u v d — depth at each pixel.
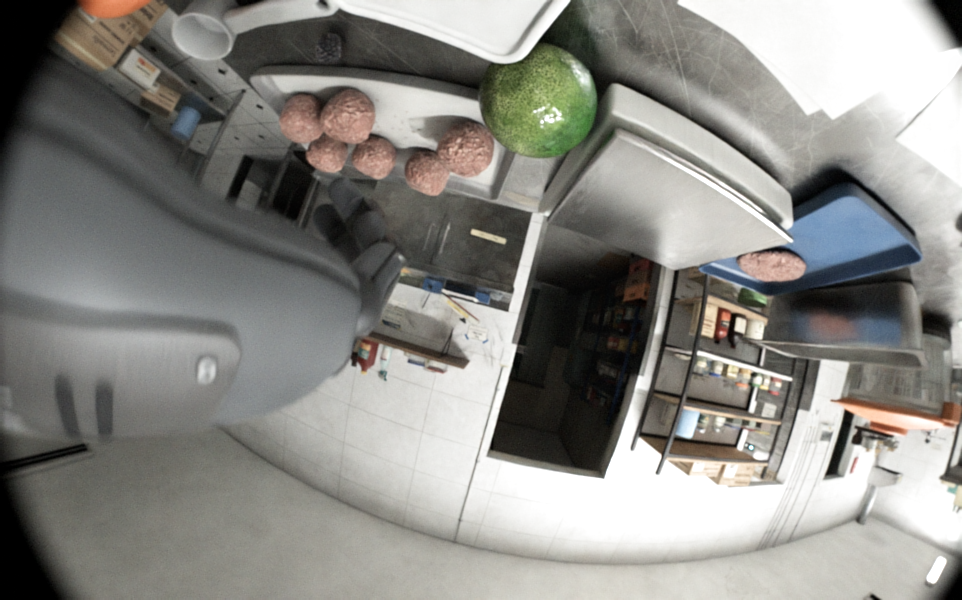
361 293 0.054
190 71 0.825
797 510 1.907
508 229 1.555
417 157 0.310
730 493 1.966
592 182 0.209
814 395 1.999
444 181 0.337
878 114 0.054
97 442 0.708
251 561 0.976
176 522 0.827
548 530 1.987
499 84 0.125
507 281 1.538
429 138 0.292
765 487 1.954
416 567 1.570
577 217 0.283
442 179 0.330
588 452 3.868
